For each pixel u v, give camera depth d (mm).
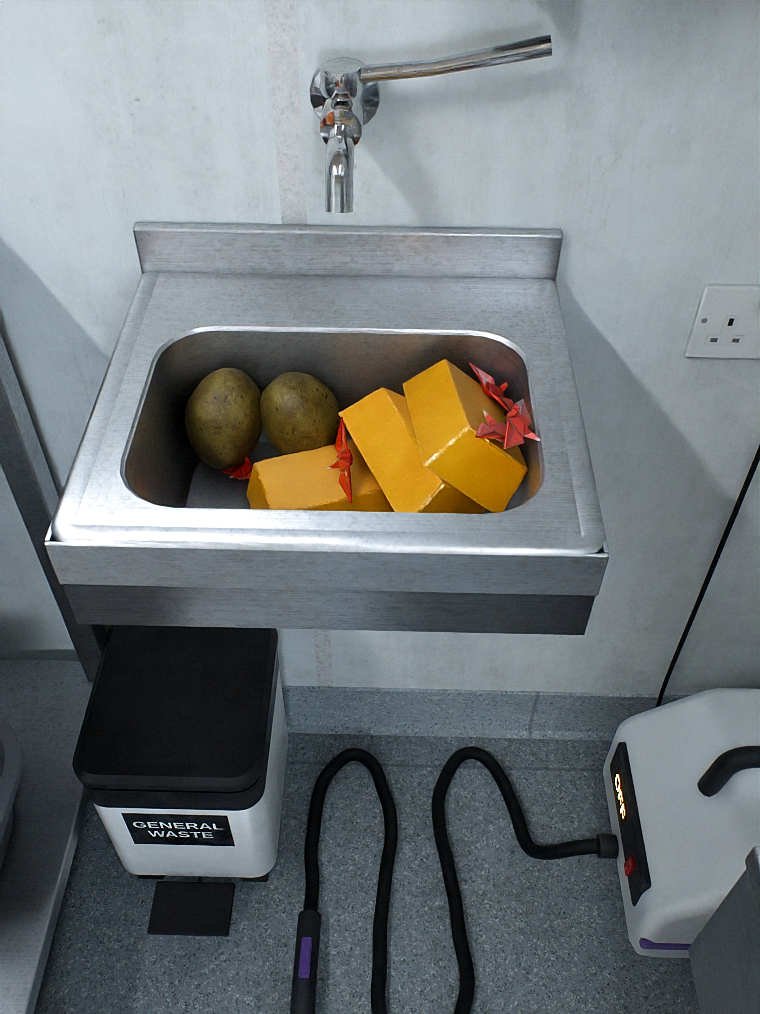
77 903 1311
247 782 1083
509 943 1277
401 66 710
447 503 749
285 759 1390
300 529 659
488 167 819
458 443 723
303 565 661
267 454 892
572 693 1430
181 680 1170
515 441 708
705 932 881
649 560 1200
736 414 1018
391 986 1238
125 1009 1217
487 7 724
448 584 672
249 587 680
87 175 833
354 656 1375
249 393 822
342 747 1482
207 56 756
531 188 832
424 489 738
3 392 944
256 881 1330
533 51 697
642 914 1148
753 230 857
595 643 1337
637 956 1266
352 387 867
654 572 1218
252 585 679
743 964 787
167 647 1205
